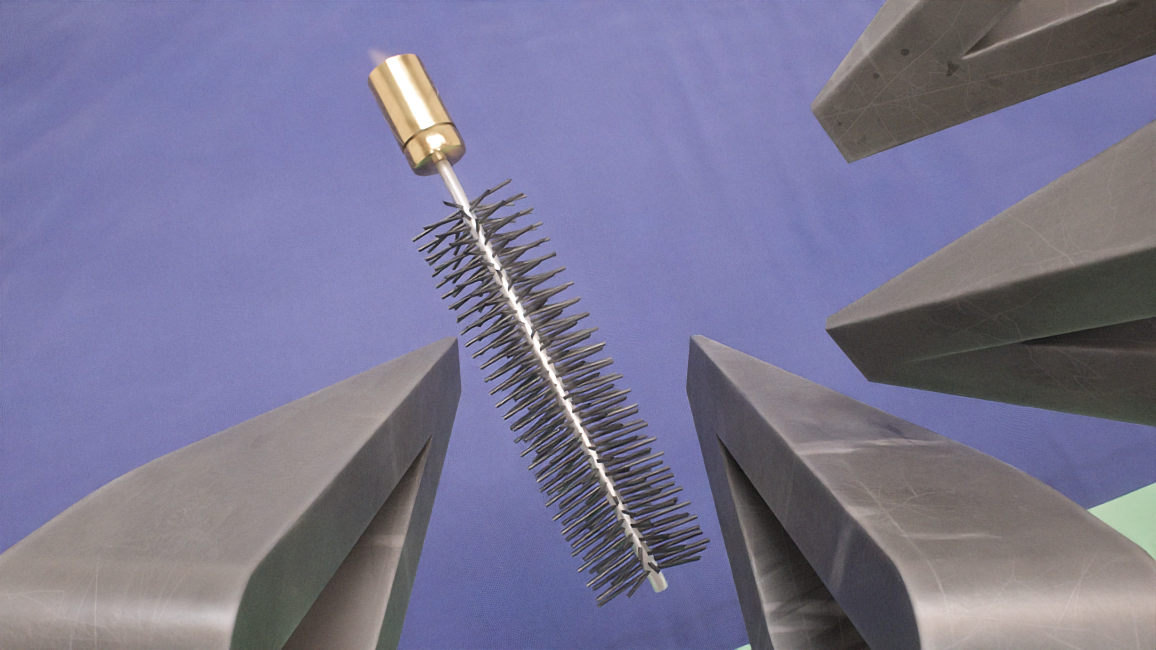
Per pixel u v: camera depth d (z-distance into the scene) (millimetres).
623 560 133
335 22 342
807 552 95
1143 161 74
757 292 295
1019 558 74
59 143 320
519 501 267
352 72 332
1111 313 78
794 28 340
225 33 340
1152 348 84
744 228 304
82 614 70
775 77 330
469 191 311
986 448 273
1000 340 88
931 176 313
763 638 113
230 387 282
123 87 330
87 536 77
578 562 260
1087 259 75
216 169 315
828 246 301
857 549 81
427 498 130
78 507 82
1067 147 317
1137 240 71
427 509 130
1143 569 73
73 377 284
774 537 119
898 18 115
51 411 279
